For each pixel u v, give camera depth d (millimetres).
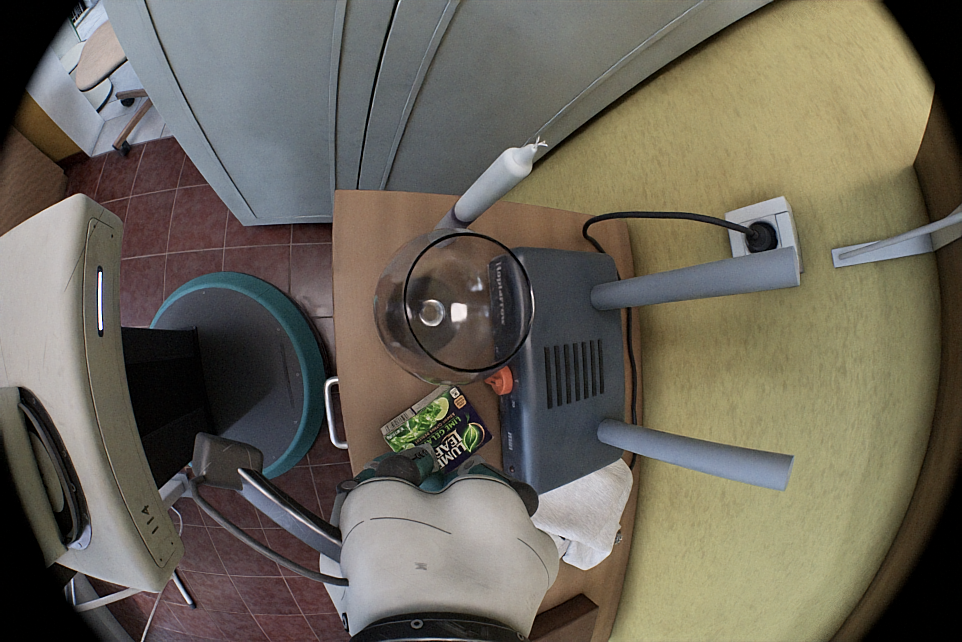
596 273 320
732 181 286
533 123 496
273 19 189
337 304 271
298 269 908
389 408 282
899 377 97
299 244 914
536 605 71
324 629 731
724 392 316
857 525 95
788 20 122
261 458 87
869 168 112
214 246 778
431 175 679
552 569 89
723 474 169
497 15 254
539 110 457
